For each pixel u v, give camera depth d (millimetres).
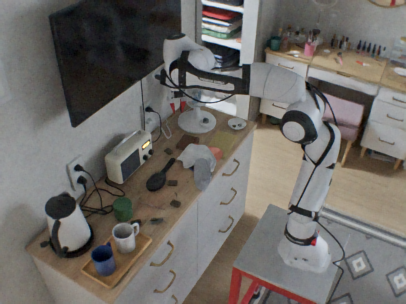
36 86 1356
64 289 1622
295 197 1361
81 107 1434
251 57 3166
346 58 3128
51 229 1457
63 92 1485
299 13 3411
